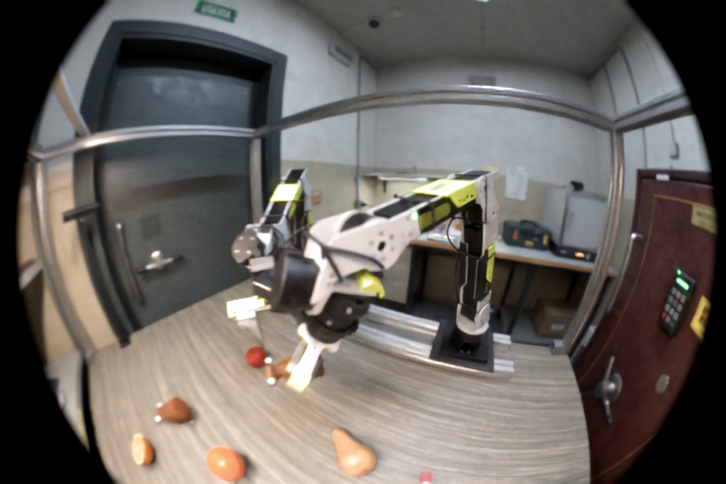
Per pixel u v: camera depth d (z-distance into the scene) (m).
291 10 0.710
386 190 2.135
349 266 0.192
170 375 0.296
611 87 0.416
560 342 0.398
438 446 0.243
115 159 0.335
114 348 0.237
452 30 0.979
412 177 1.709
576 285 1.269
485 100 0.370
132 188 0.451
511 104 0.347
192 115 0.632
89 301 0.201
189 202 0.742
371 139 1.961
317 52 1.051
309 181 1.308
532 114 1.209
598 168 0.942
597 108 0.725
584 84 0.751
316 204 1.410
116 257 0.401
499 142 1.460
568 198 0.923
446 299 2.079
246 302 0.340
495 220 0.324
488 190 0.289
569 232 0.965
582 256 0.921
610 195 0.258
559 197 1.040
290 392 0.379
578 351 0.696
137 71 0.256
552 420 0.197
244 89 0.839
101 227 0.300
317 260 0.216
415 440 0.266
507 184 1.523
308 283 0.187
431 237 1.484
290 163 1.132
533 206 1.438
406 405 0.358
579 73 0.729
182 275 0.738
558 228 1.044
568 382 0.273
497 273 1.747
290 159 1.126
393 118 1.886
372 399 0.379
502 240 1.439
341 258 0.186
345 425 0.308
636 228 0.246
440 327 0.571
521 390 0.323
